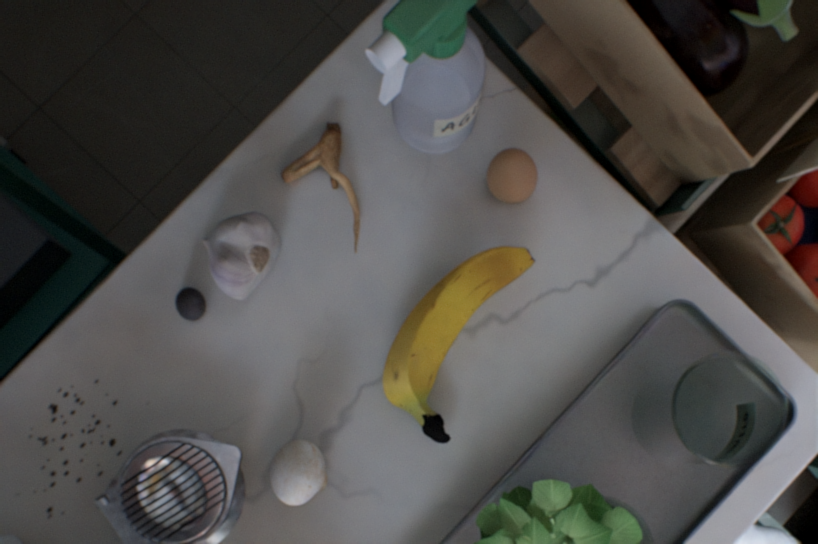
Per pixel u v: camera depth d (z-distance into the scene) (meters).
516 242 0.766
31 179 1.442
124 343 0.740
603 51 0.723
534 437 0.761
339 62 0.760
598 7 0.678
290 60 1.680
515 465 0.738
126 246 1.648
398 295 0.757
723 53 0.711
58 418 0.735
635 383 0.766
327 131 0.744
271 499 0.744
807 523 1.720
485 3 0.762
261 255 0.710
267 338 0.748
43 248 1.334
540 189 0.769
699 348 0.771
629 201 0.774
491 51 1.707
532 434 0.761
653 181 0.801
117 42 1.659
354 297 0.755
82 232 1.254
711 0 0.702
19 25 1.647
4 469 0.730
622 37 0.686
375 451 0.752
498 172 0.719
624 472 0.763
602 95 1.465
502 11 0.766
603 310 0.769
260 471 0.744
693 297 0.775
